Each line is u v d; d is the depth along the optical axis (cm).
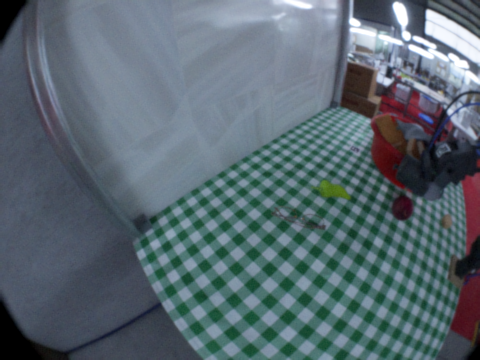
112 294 50.4
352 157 61.6
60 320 23.2
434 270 25.7
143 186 39.4
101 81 21.4
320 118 84.3
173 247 39.2
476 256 13.2
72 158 20.4
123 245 48.0
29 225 17.0
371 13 613.5
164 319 76.4
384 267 31.5
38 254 19.5
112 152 29.7
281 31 44.1
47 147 19.7
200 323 26.2
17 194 13.0
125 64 23.3
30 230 17.3
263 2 34.0
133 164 34.9
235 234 42.1
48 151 20.2
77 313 33.9
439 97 197.5
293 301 29.6
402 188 47.0
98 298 44.1
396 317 21.2
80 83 18.1
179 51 29.6
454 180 17.8
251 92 50.1
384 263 32.2
